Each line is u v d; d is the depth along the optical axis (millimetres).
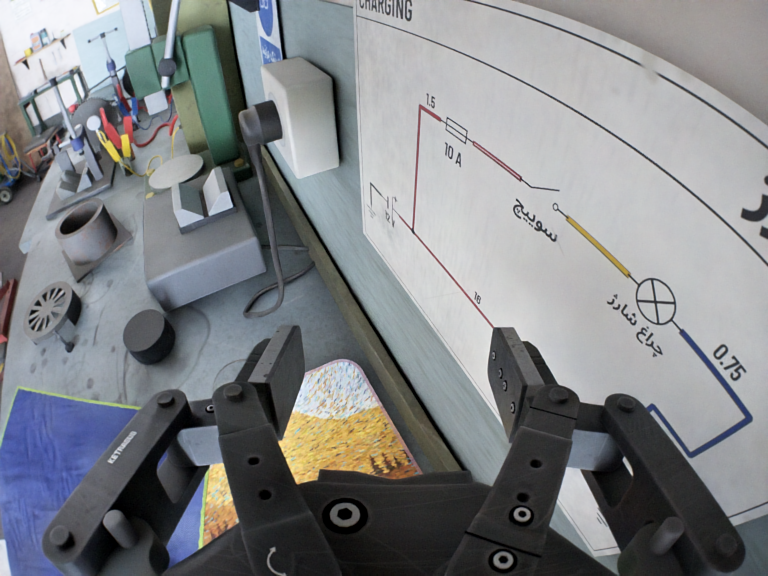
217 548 52
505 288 171
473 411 270
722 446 81
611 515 74
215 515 331
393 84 187
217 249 477
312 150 296
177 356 458
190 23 583
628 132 85
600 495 81
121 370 438
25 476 313
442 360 290
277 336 123
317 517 61
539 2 94
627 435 74
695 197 73
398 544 56
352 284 463
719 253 72
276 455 67
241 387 92
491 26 110
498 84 122
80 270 551
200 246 482
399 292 321
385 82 194
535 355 118
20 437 348
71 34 2259
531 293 155
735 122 55
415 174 207
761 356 65
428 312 266
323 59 274
